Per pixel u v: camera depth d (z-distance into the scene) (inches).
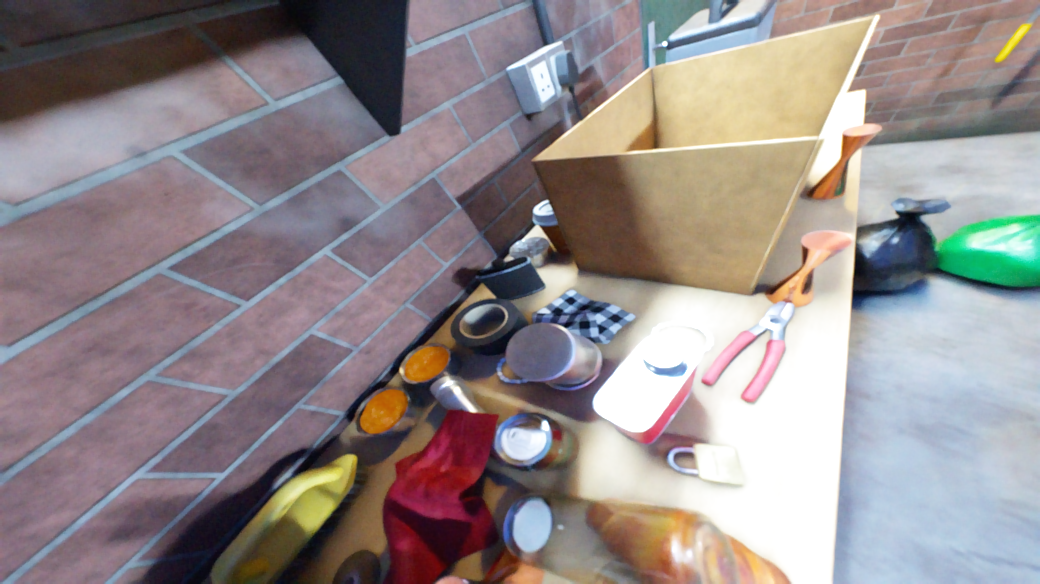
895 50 56.27
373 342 17.92
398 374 19.70
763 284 16.24
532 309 20.20
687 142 22.64
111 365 10.25
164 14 9.18
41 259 8.68
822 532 9.41
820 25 56.97
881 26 54.37
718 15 17.76
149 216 10.02
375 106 13.81
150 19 9.01
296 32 11.60
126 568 11.97
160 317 10.84
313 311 14.83
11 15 7.46
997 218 40.61
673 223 13.76
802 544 9.36
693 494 10.98
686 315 16.32
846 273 15.24
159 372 11.20
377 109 13.94
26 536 9.82
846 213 17.93
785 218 11.16
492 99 19.95
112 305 9.92
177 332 11.28
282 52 11.45
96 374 10.05
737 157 9.96
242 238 12.01
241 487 14.44
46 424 9.53
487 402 16.24
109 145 9.05
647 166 11.70
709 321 15.66
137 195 9.71
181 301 11.14
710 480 10.69
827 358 12.79
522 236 26.76
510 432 10.98
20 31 7.60
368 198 15.42
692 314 16.25
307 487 13.06
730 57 17.28
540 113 24.14
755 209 11.36
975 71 54.95
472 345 17.11
